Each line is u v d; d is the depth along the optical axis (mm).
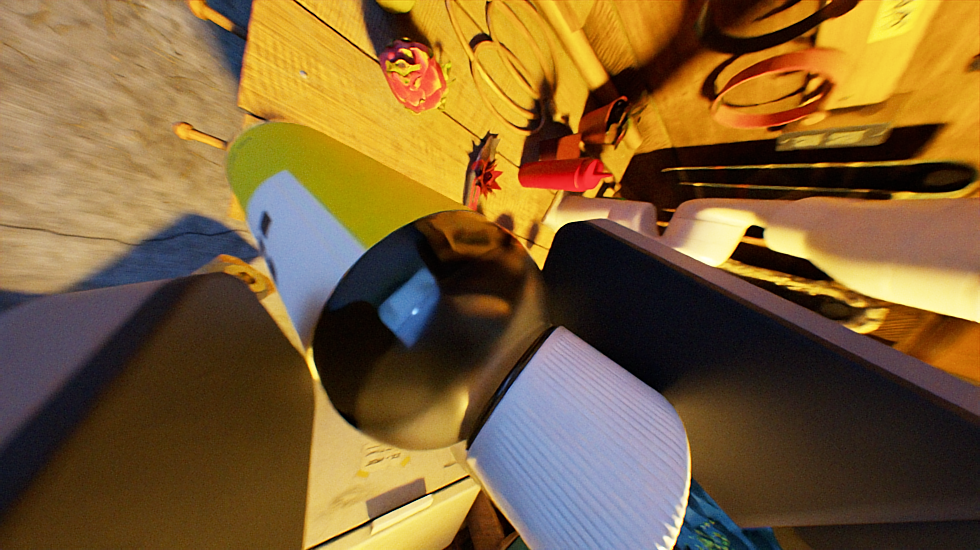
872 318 333
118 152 675
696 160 625
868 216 185
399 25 289
